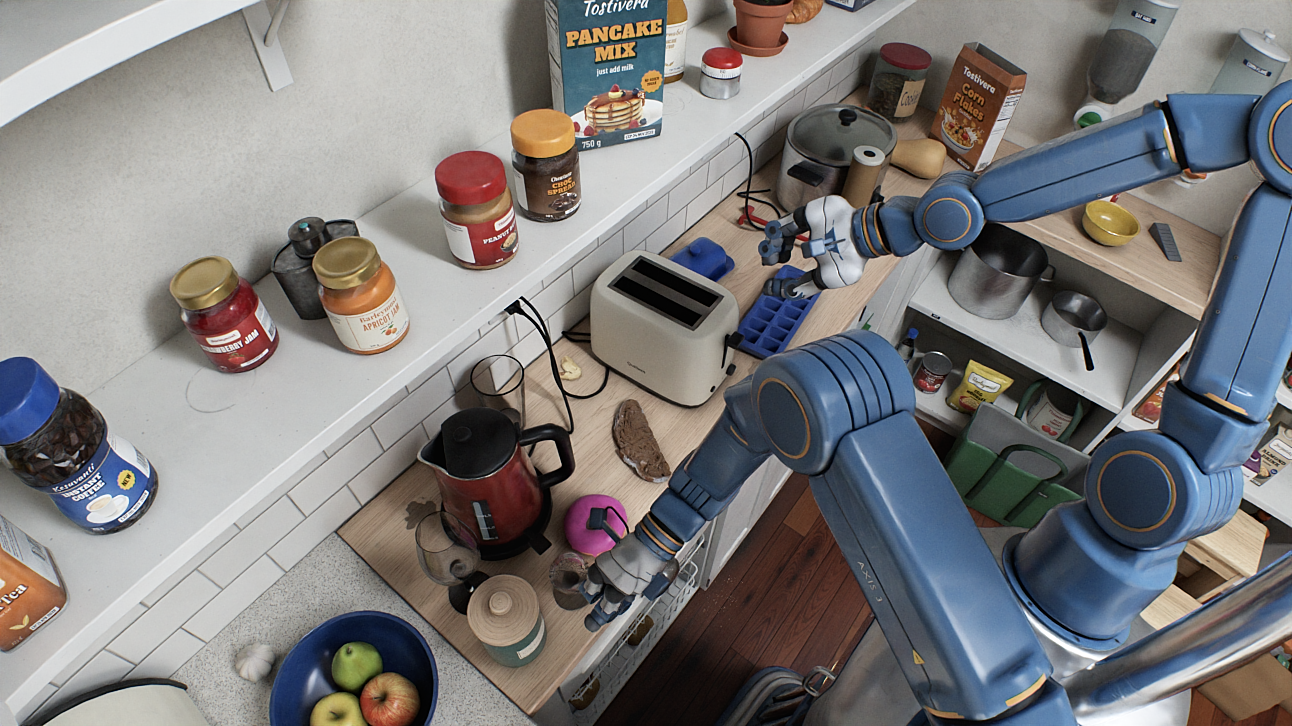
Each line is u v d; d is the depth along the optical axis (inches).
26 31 12.12
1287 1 46.07
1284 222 17.49
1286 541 66.90
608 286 45.09
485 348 44.55
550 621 37.90
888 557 16.87
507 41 32.87
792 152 58.01
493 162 26.57
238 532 34.17
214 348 23.41
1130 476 21.96
